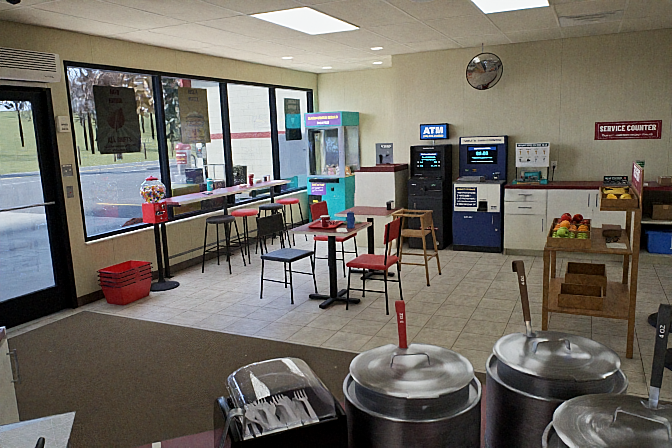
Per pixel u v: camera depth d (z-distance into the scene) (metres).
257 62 7.883
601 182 6.535
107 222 10.657
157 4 4.220
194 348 4.159
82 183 20.466
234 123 17.590
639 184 3.632
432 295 5.279
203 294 5.590
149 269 5.564
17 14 4.375
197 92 6.905
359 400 1.074
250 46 6.416
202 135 7.028
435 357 1.143
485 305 4.928
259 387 3.482
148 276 5.550
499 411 1.118
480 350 3.947
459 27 5.678
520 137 7.025
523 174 7.088
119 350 4.174
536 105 6.876
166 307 5.208
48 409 3.295
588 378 1.021
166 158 6.367
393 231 4.844
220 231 7.328
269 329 4.525
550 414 1.034
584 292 4.120
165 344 4.261
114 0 4.049
